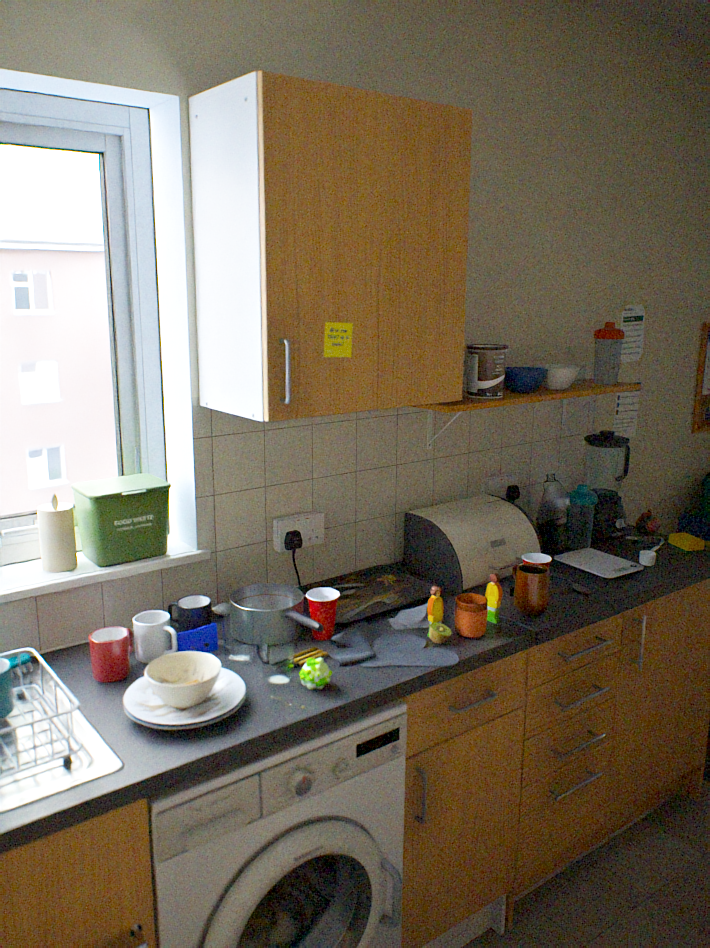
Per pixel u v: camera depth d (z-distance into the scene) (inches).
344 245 69.47
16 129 70.42
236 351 70.70
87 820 52.61
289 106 63.86
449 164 74.84
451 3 87.19
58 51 64.62
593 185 106.74
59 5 64.04
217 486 80.85
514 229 99.38
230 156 67.11
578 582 91.17
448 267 77.14
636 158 111.09
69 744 56.10
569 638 84.43
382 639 75.95
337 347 71.01
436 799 75.06
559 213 103.76
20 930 52.09
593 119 104.33
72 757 57.26
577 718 88.18
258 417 69.18
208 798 58.61
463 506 95.89
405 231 73.19
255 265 66.25
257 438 82.64
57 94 70.67
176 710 62.20
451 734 74.68
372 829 70.06
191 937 60.25
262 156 63.39
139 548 77.19
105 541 74.90
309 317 68.69
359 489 92.14
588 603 85.15
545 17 95.90
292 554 85.89
